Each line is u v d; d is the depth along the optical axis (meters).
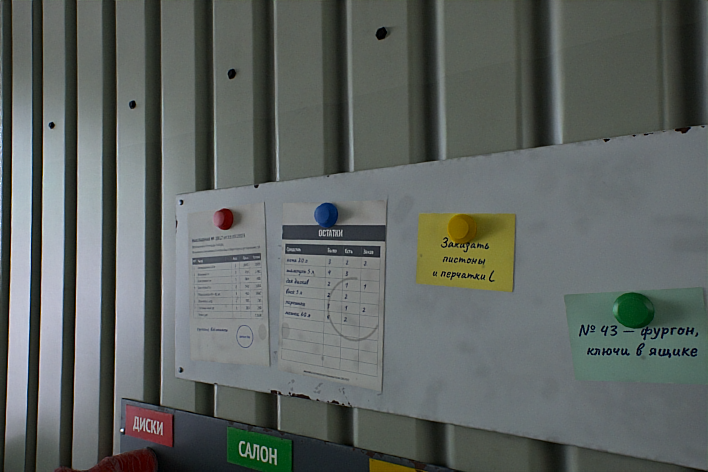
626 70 0.434
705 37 0.412
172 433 0.720
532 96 0.484
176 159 0.746
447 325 0.502
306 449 0.595
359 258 0.560
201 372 0.690
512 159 0.473
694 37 0.420
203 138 0.726
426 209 0.519
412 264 0.525
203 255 0.695
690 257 0.398
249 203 0.653
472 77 0.506
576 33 0.456
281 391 0.614
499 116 0.490
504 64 0.489
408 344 0.525
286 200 0.620
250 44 0.672
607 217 0.429
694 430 0.394
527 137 0.480
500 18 0.493
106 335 0.832
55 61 0.933
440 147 0.528
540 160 0.460
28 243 0.963
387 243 0.542
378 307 0.544
